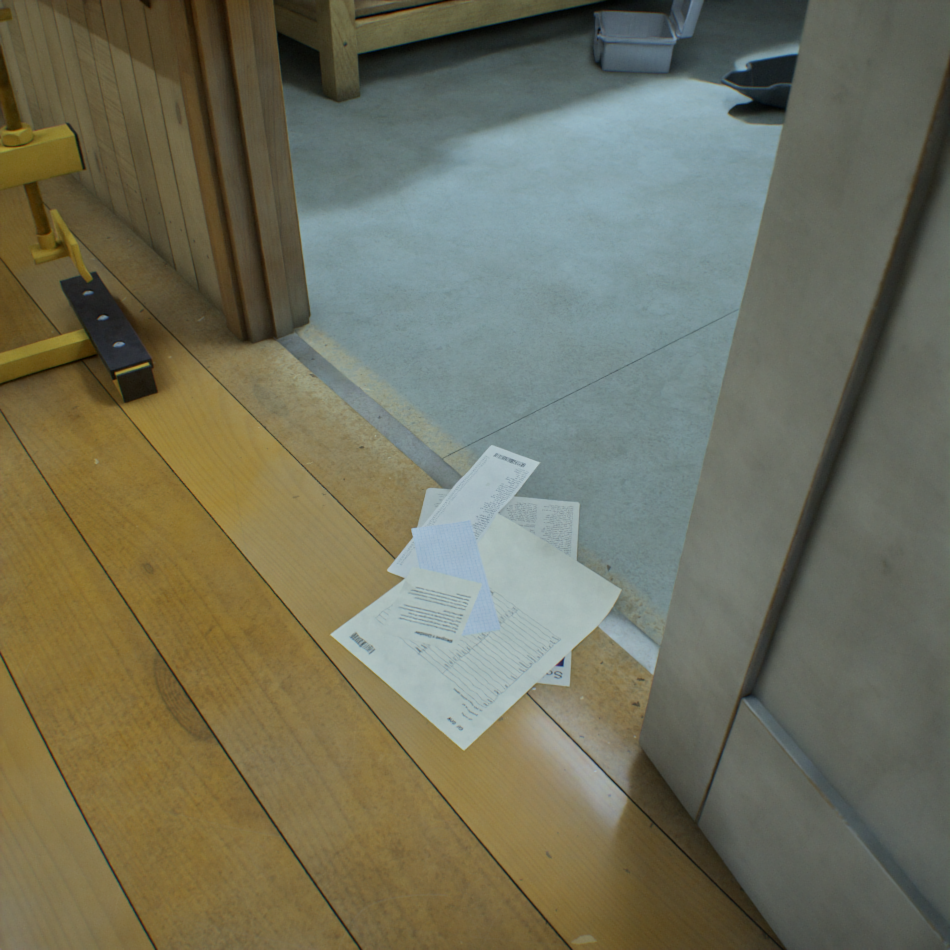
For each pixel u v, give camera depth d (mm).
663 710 874
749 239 1810
